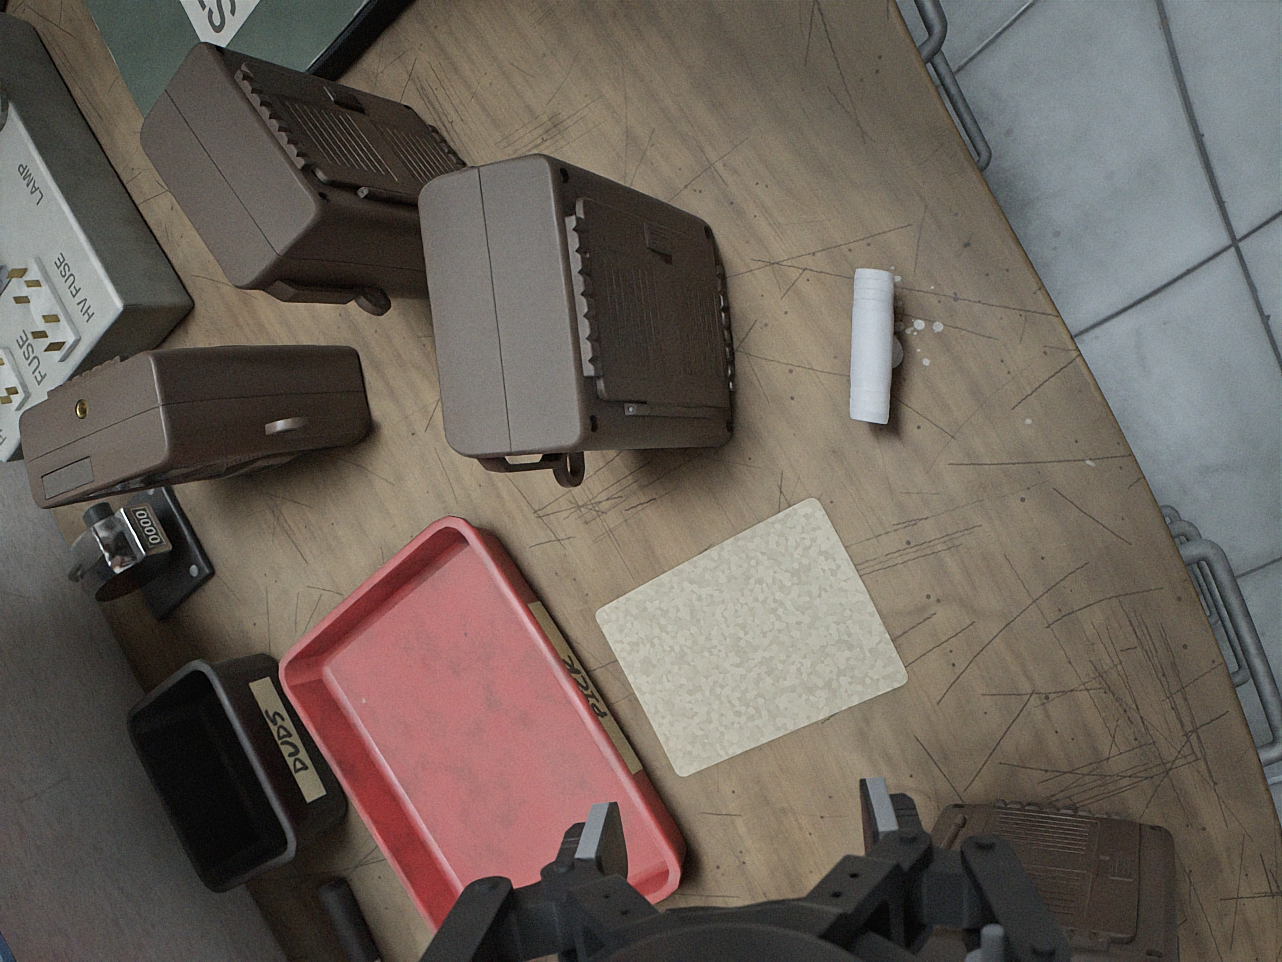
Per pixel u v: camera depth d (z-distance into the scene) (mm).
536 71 367
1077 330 924
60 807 623
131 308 491
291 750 590
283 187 322
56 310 503
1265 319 824
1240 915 359
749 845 487
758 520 419
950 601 387
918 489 374
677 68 338
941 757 417
